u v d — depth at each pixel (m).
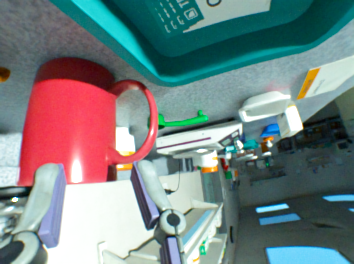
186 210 0.931
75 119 0.096
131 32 0.083
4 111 0.160
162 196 0.073
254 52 0.097
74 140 0.093
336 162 4.527
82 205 0.350
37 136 0.084
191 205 1.019
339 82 0.187
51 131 0.087
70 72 0.103
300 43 0.084
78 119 0.098
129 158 0.110
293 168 5.187
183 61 0.117
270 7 0.081
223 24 0.096
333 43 0.115
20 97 0.140
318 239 2.239
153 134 0.116
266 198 5.371
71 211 0.317
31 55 0.094
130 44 0.082
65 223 0.294
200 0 0.072
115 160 0.110
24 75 0.111
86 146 0.097
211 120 0.315
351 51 0.128
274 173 5.289
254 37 0.097
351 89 1.389
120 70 0.136
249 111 0.266
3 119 0.179
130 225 0.482
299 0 0.076
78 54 0.107
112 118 0.129
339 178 4.391
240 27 0.098
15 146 0.228
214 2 0.073
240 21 0.093
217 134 0.315
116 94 0.132
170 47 0.114
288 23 0.088
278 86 0.197
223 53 0.106
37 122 0.087
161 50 0.113
